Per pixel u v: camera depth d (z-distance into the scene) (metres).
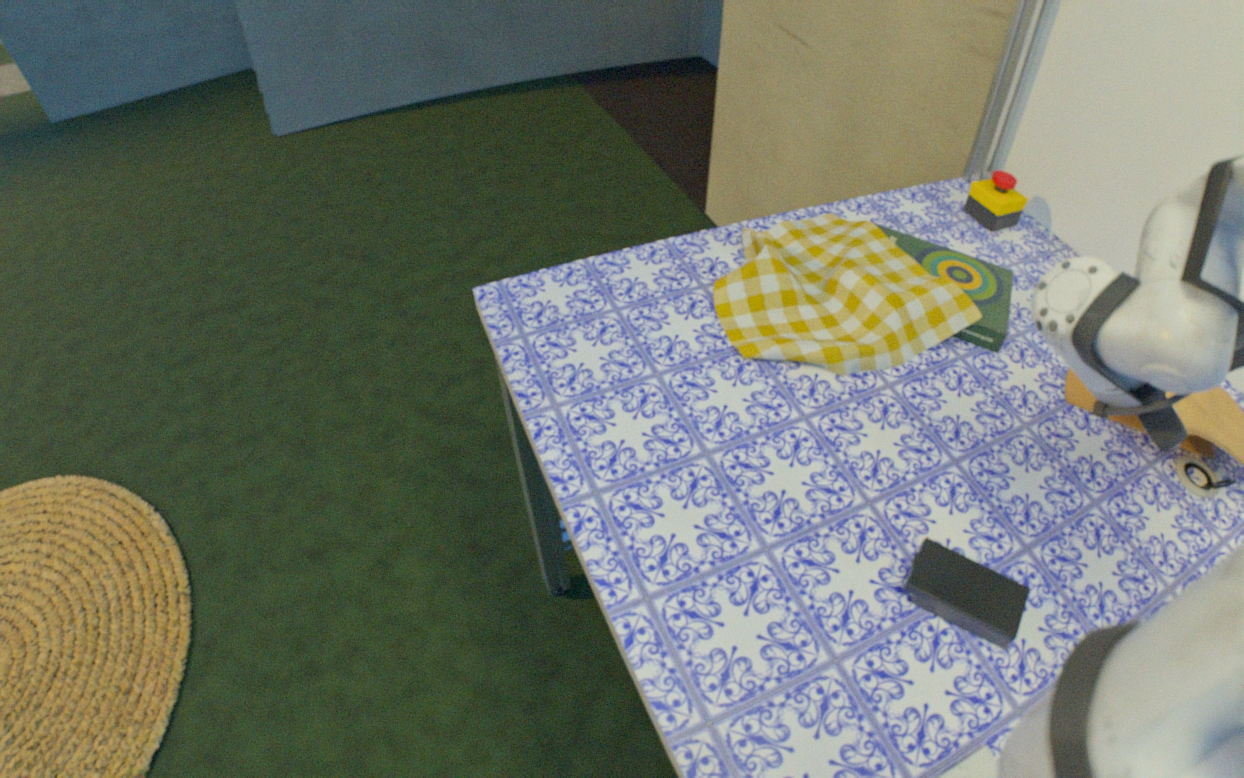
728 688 0.494
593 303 0.807
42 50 3.025
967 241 0.934
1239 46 0.615
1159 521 0.595
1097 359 0.421
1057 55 0.846
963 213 0.990
